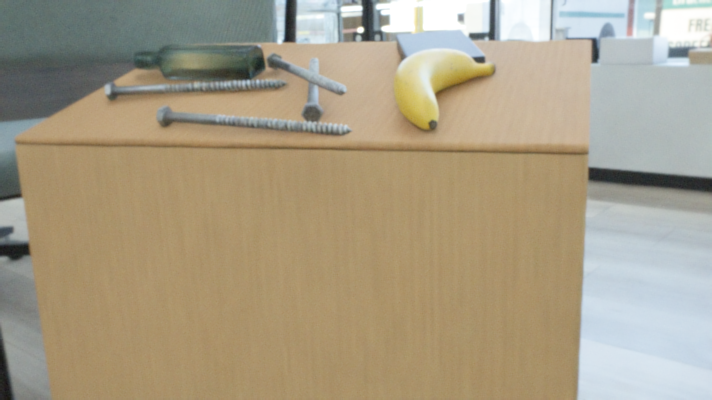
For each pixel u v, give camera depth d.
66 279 0.656
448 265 0.537
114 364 0.662
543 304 0.521
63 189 0.634
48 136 0.630
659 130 2.591
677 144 2.561
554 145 0.494
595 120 2.736
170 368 0.642
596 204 2.422
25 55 0.836
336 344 0.583
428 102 0.533
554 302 0.518
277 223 0.575
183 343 0.631
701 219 2.187
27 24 0.826
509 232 0.517
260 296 0.595
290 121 0.567
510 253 0.520
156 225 0.612
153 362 0.647
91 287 0.649
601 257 1.849
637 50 2.594
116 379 0.665
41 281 0.666
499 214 0.516
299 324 0.590
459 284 0.538
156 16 0.942
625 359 1.269
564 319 0.519
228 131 0.590
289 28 1.103
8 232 1.966
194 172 0.588
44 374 1.285
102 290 0.646
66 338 0.673
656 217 2.228
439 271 0.541
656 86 2.568
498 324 0.536
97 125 0.642
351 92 0.652
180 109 0.659
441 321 0.550
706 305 1.504
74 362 0.677
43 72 1.605
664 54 2.662
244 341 0.611
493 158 0.508
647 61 2.579
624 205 2.395
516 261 0.520
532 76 0.644
